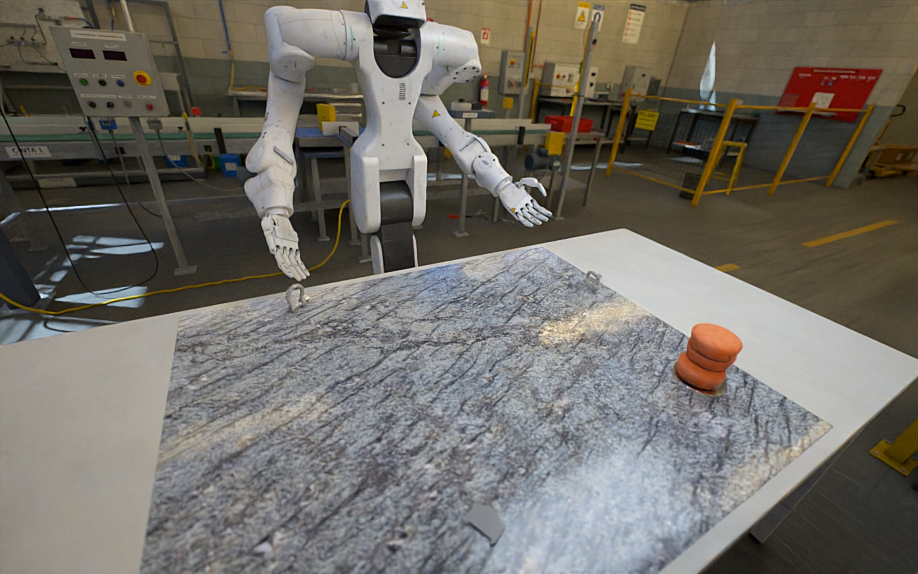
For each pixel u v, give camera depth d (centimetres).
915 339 236.7
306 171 320.6
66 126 215.6
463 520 50.4
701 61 741.1
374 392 68.7
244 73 477.8
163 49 434.2
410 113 102.4
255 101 496.5
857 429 68.5
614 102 692.8
